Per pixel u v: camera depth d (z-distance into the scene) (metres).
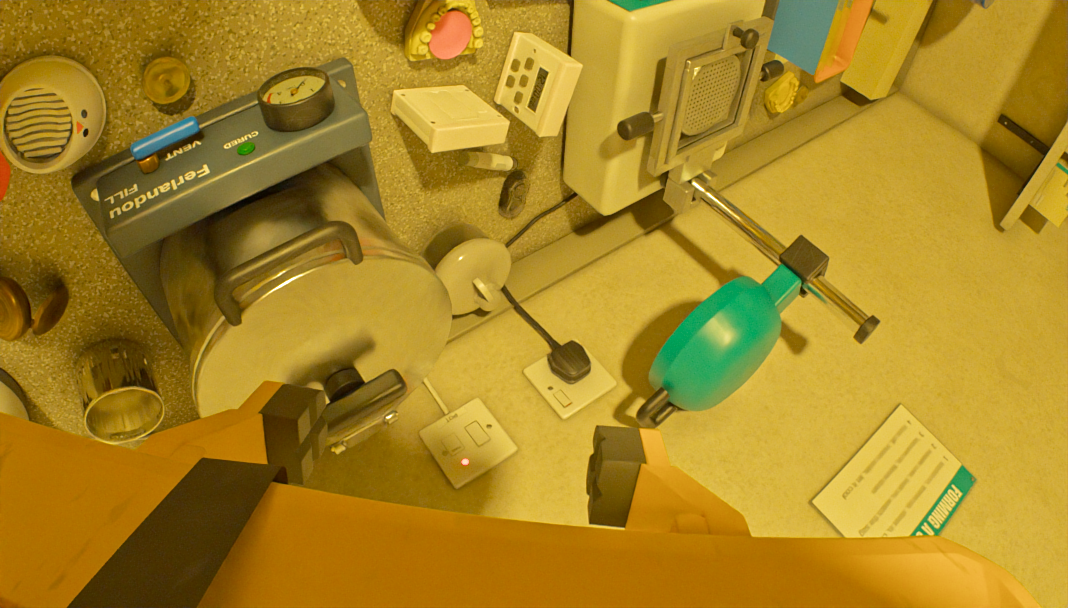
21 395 0.458
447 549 0.077
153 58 0.374
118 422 0.521
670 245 0.876
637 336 0.774
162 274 0.458
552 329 0.782
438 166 0.631
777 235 0.891
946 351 0.748
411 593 0.069
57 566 0.060
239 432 0.115
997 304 0.801
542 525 0.085
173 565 0.059
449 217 0.696
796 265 0.604
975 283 0.829
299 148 0.405
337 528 0.078
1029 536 0.564
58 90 0.319
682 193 0.696
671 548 0.081
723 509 0.102
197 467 0.085
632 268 0.847
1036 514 0.581
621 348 0.762
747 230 0.658
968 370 0.726
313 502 0.083
